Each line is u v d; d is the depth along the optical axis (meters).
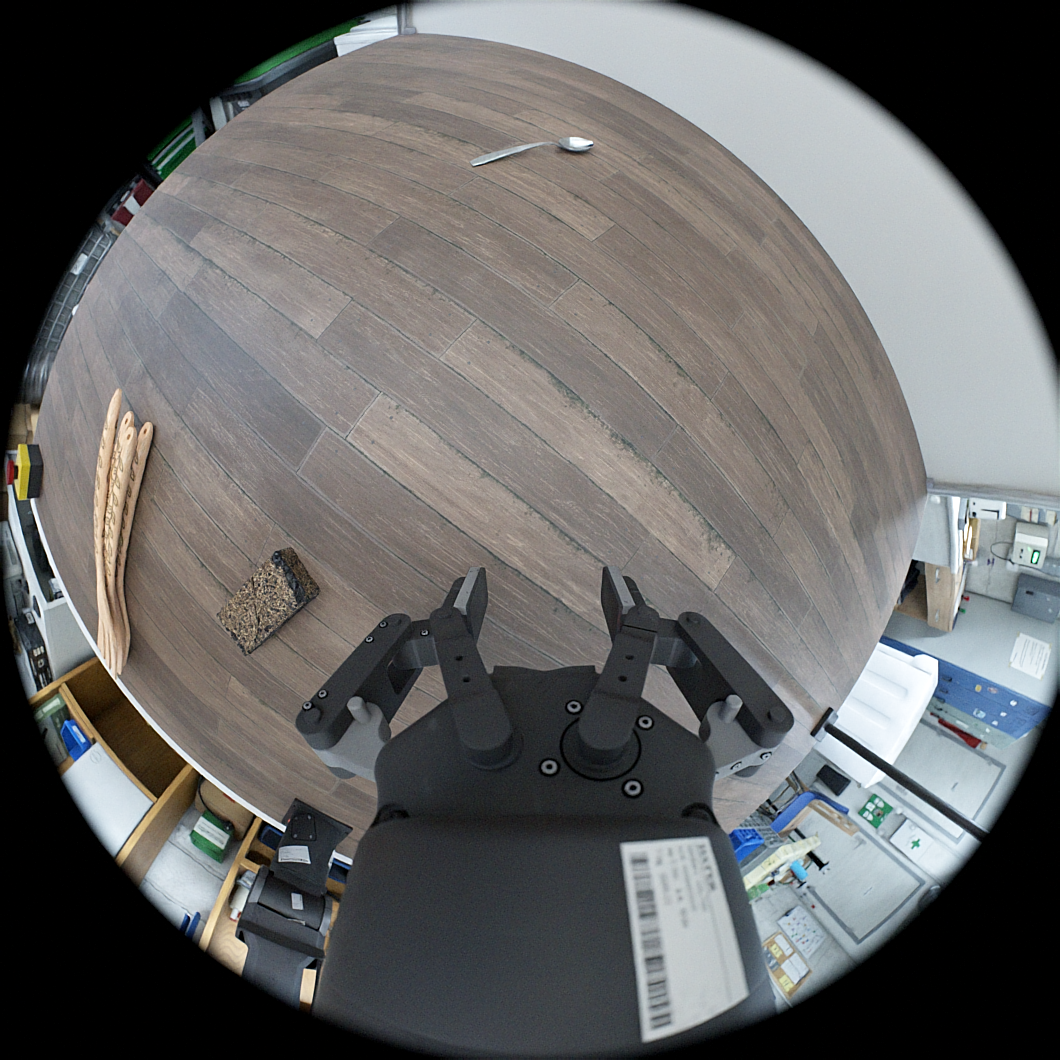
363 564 0.200
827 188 0.152
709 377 0.230
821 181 0.149
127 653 0.141
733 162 0.203
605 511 0.227
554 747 0.063
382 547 0.201
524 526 0.217
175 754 0.438
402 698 0.098
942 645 0.823
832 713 0.341
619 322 0.210
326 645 0.201
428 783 0.052
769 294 0.233
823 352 0.256
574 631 0.235
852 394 0.274
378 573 0.203
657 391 0.223
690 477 0.237
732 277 0.223
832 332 0.257
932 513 0.538
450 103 0.137
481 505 0.210
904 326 0.225
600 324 0.208
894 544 0.338
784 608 0.281
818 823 1.629
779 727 0.057
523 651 0.229
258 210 0.127
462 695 0.071
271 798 0.202
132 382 0.122
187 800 0.328
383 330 0.181
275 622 0.172
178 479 0.157
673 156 0.191
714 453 0.238
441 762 0.058
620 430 0.221
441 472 0.203
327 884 0.477
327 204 0.147
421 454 0.199
